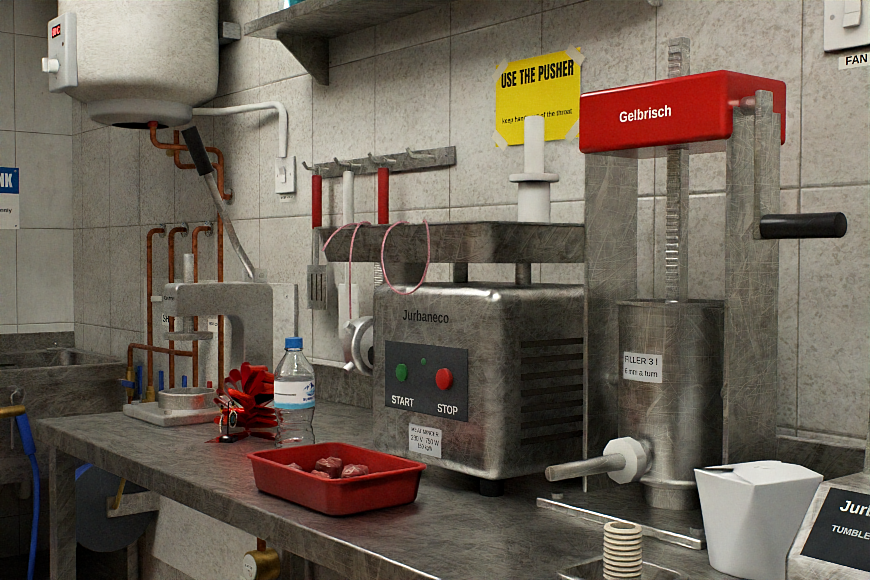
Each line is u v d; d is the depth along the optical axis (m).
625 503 1.298
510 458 1.369
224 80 2.696
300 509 1.311
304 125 2.388
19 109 3.489
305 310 2.399
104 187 3.372
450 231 1.397
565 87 1.726
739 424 1.194
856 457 1.316
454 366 1.404
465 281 1.572
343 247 1.612
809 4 1.375
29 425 2.868
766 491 1.016
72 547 2.030
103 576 3.266
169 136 2.970
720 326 1.236
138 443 1.770
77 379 3.013
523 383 1.381
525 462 1.387
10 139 3.473
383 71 2.139
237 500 1.363
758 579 1.027
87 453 1.795
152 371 2.993
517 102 1.818
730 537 1.041
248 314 2.115
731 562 1.040
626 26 1.624
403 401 1.496
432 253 1.440
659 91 1.229
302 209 2.401
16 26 3.475
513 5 1.827
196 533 2.846
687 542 1.142
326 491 1.266
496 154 1.869
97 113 2.495
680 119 1.206
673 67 1.278
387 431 1.534
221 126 2.714
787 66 1.403
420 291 1.470
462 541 1.165
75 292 3.604
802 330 1.392
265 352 2.142
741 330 1.191
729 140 1.171
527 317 1.382
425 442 1.461
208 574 2.792
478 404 1.370
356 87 2.218
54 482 2.011
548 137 1.759
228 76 2.678
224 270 2.716
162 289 2.994
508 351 1.362
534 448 1.397
